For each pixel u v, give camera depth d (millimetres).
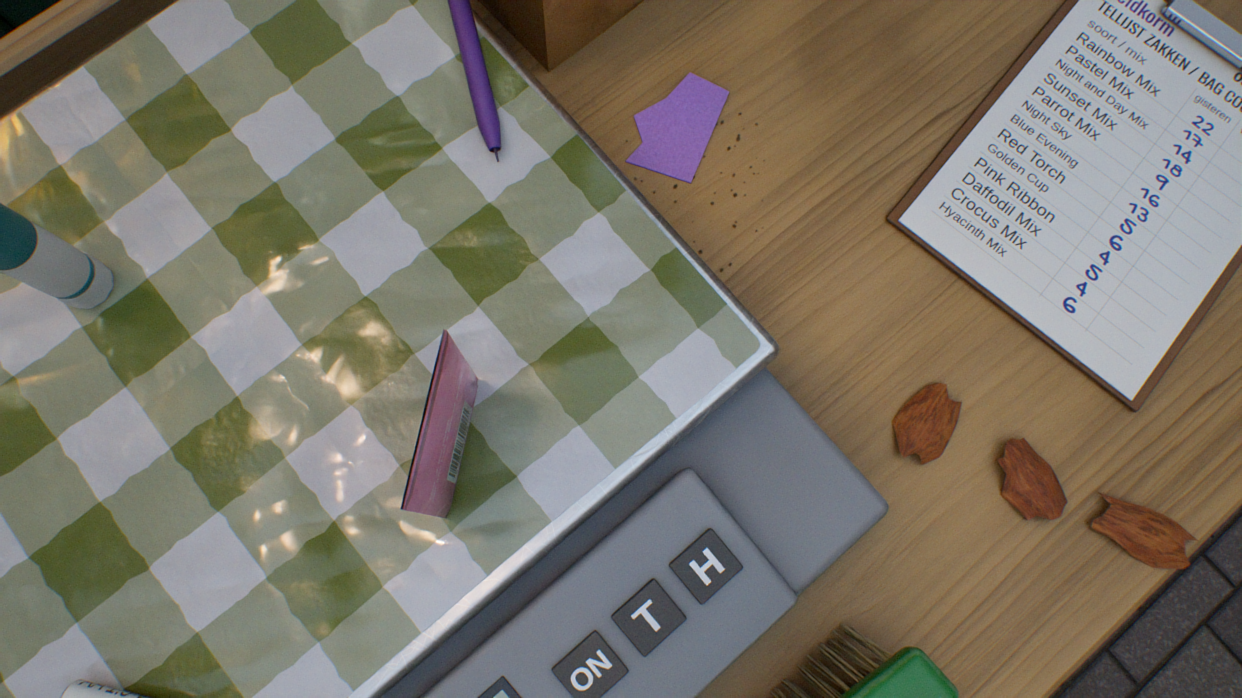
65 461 354
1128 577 417
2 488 350
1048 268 447
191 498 351
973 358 440
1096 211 455
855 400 433
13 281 371
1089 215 455
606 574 356
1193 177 461
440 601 345
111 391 360
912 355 439
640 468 362
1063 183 458
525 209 383
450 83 397
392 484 355
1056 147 463
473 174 387
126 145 386
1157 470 429
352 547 348
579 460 360
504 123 393
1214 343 445
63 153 384
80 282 349
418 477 279
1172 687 1229
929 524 420
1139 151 464
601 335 372
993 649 408
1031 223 453
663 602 356
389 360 367
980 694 403
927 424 424
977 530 420
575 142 388
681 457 384
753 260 448
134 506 350
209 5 403
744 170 460
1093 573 417
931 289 447
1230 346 445
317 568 347
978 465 427
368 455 358
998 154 461
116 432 357
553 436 362
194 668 337
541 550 353
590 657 350
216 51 398
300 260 376
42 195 379
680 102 466
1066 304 443
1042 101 469
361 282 373
